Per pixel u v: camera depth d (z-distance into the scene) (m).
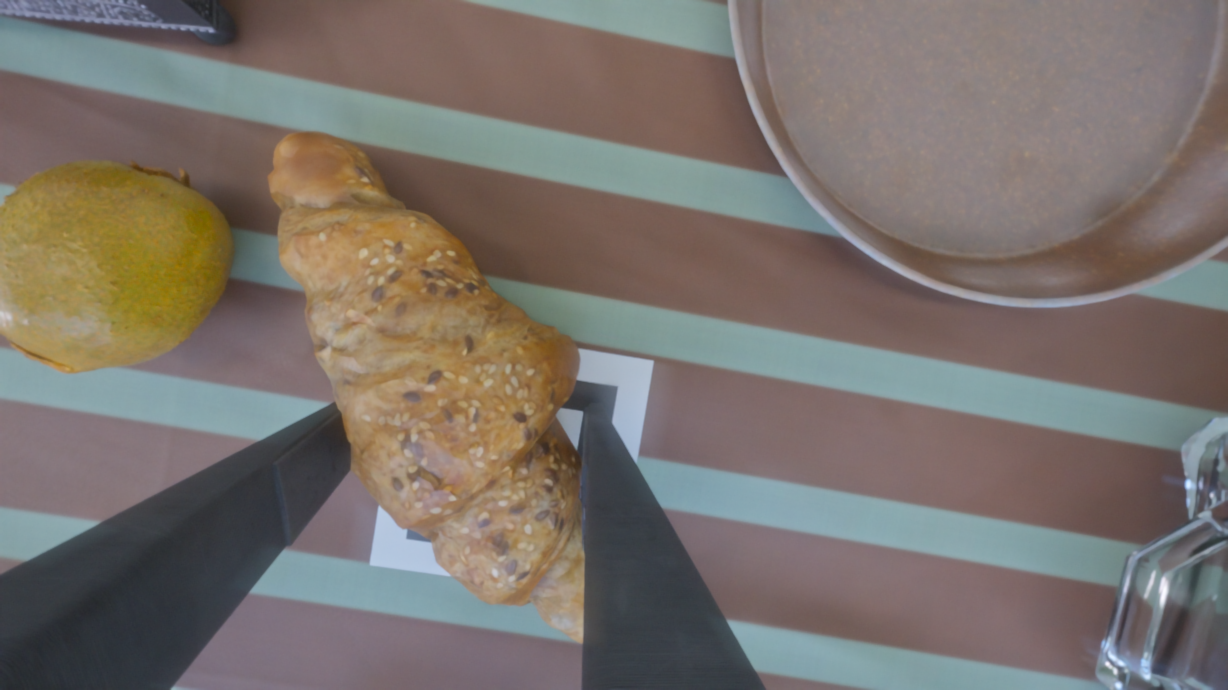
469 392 0.122
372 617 0.170
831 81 0.163
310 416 0.136
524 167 0.166
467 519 0.130
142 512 0.093
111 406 0.164
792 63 0.162
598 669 0.063
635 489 0.103
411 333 0.124
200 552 0.093
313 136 0.140
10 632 0.067
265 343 0.165
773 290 0.171
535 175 0.166
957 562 0.177
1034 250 0.167
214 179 0.162
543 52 0.165
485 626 0.172
